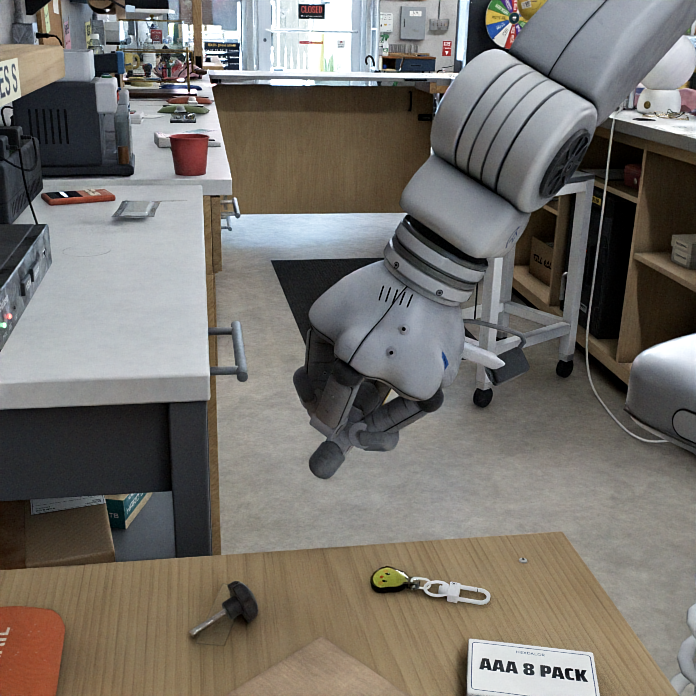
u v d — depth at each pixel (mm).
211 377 1757
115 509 1204
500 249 519
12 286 818
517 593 698
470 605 683
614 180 3119
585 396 3013
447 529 2204
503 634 651
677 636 1837
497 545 762
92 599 679
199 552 804
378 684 593
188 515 789
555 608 681
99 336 820
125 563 724
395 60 9545
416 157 5197
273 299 3968
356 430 570
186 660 617
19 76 427
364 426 567
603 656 631
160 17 9347
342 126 5067
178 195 1471
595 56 488
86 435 773
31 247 918
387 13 9646
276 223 5434
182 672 606
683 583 2013
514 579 716
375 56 9394
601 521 2256
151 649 627
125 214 1272
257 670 609
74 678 598
